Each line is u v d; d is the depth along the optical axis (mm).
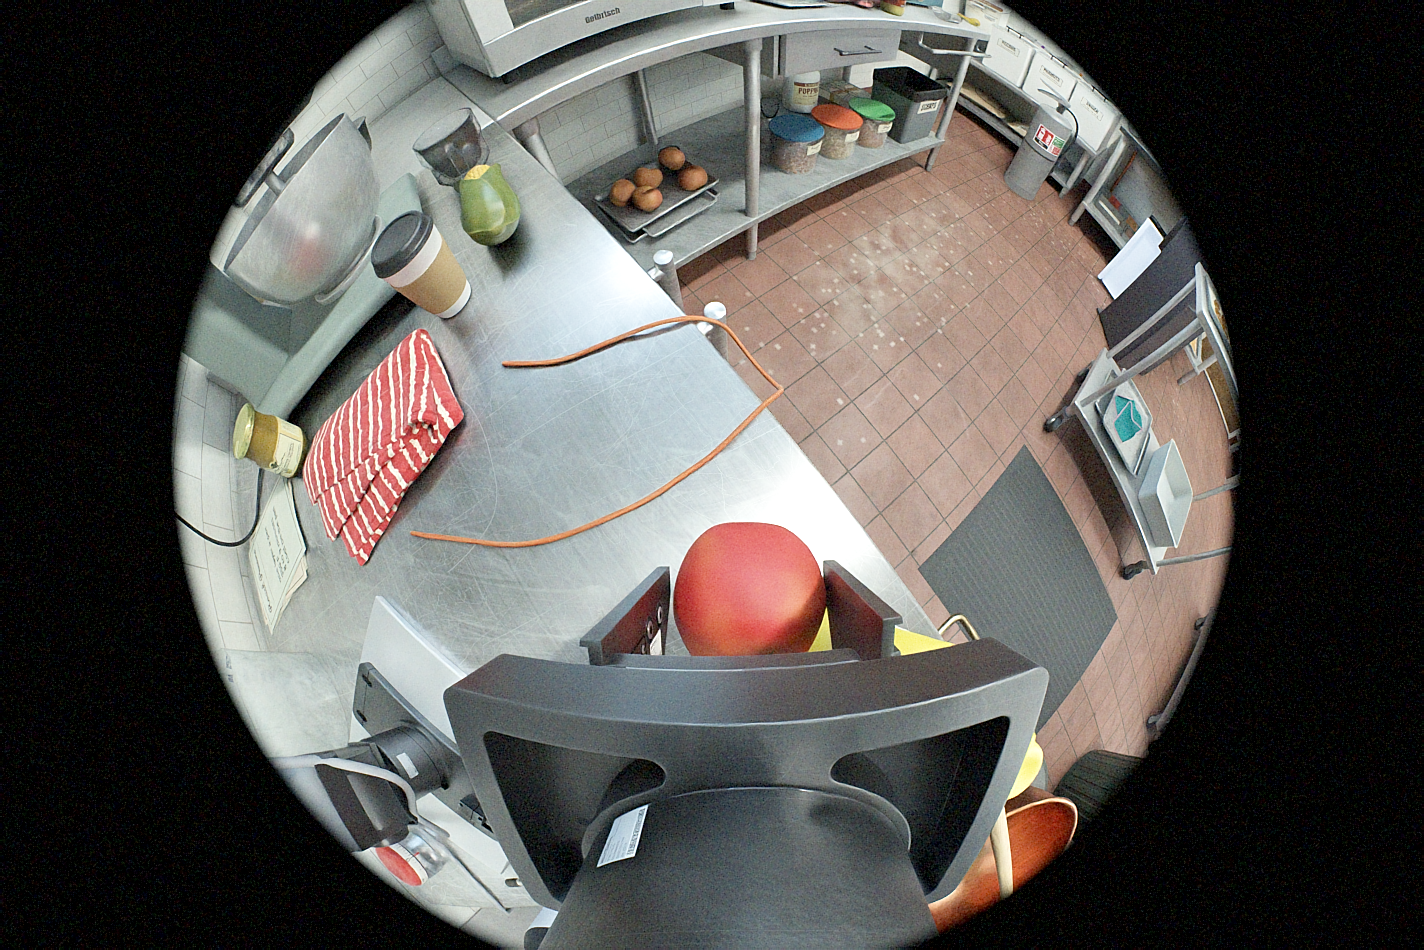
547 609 266
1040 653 956
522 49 402
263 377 292
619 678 63
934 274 1327
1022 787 59
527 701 52
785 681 60
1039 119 971
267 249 174
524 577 273
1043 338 1237
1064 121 858
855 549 263
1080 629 949
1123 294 1027
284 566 283
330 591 278
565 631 262
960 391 1209
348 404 299
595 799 61
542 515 283
